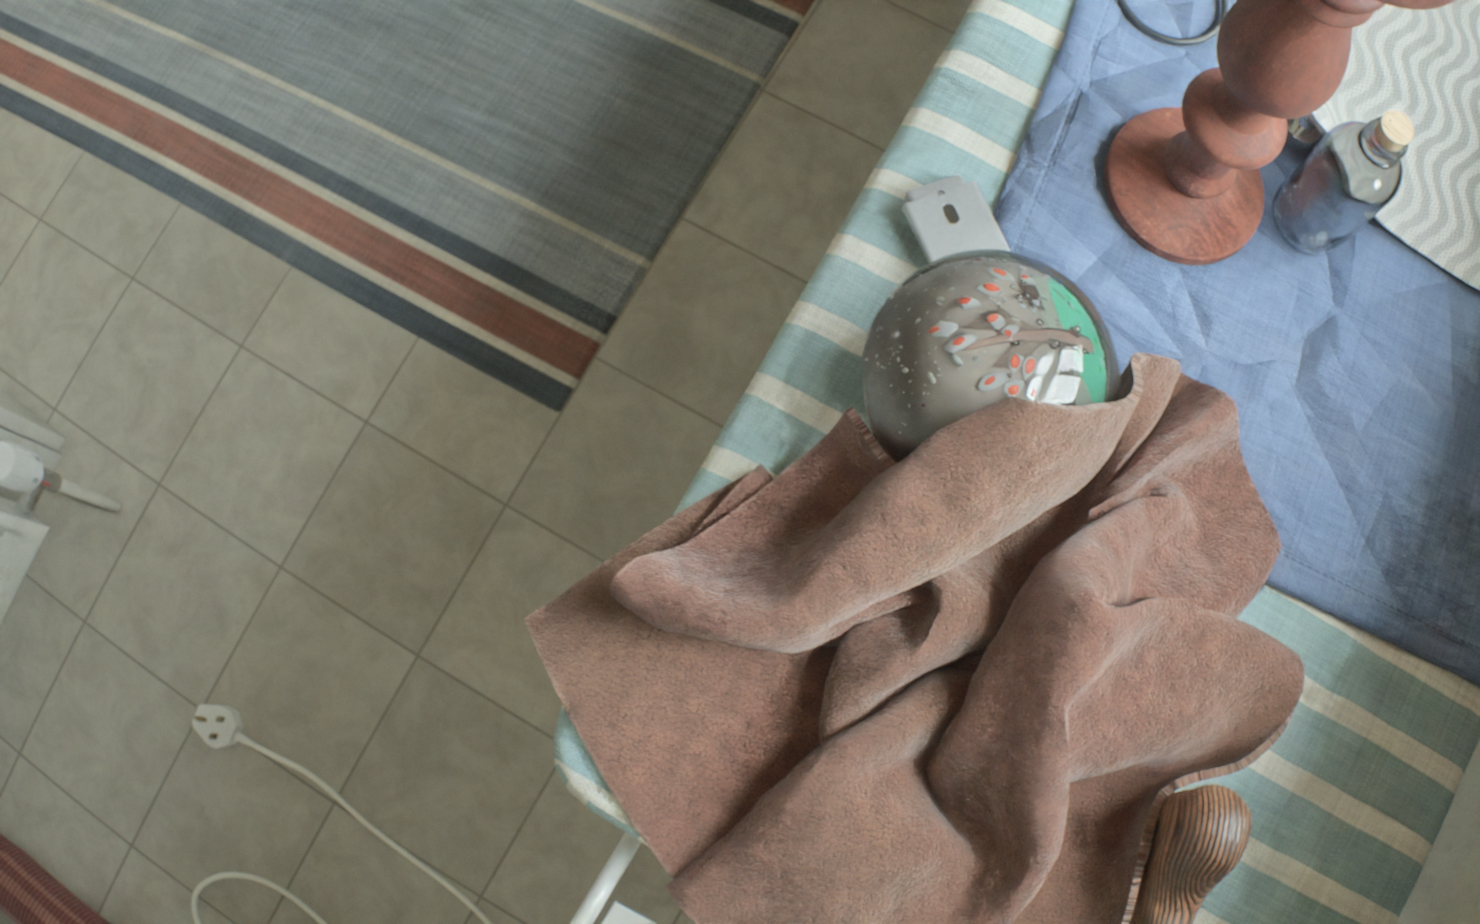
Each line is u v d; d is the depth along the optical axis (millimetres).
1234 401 511
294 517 1430
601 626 502
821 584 436
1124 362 515
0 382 1478
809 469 492
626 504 1423
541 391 1448
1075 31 547
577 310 1467
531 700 1382
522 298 1472
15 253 1515
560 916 1332
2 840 1317
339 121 1528
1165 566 477
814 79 1524
